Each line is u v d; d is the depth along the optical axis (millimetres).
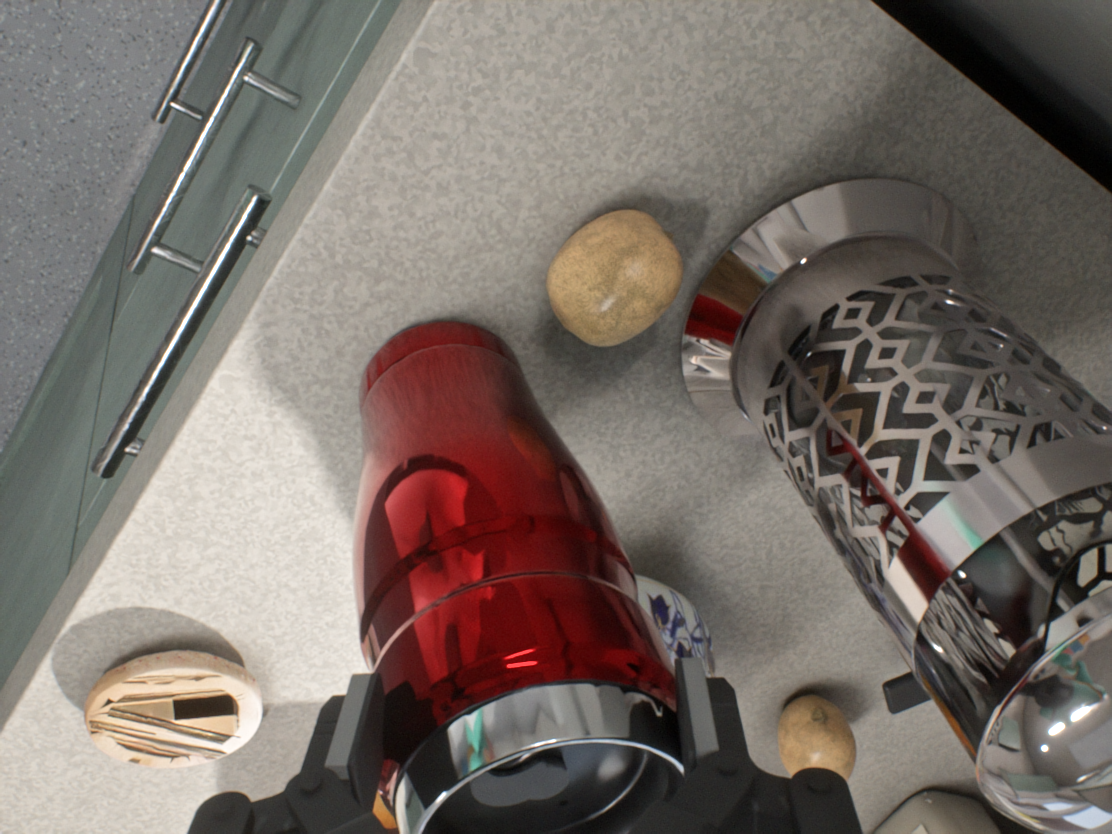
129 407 513
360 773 254
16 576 937
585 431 467
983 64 592
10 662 812
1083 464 307
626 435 473
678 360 455
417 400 372
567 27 364
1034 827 303
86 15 1168
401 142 375
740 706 605
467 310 419
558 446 355
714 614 555
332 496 458
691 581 537
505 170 389
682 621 493
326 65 633
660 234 383
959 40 559
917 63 399
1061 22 301
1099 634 269
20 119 1215
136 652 485
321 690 525
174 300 757
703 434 482
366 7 604
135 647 483
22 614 844
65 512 805
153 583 464
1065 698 272
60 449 997
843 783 230
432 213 393
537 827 306
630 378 455
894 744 662
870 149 416
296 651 506
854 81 398
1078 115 497
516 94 374
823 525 382
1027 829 720
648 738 264
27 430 1247
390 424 370
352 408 434
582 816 308
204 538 456
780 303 415
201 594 474
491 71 367
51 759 513
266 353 411
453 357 393
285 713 529
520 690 265
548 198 399
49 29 1168
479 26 357
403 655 286
